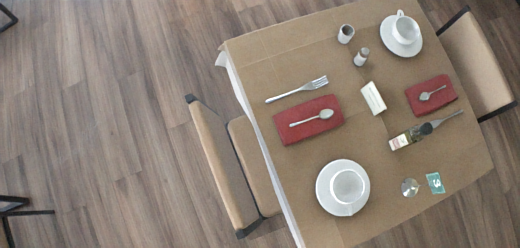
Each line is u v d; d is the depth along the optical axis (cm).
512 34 193.8
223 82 180.2
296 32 104.6
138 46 184.5
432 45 105.1
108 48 184.2
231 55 102.6
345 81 101.4
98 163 169.8
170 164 170.5
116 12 189.6
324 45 103.8
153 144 172.6
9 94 177.7
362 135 97.9
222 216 165.5
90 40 185.4
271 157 96.2
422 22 107.0
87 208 164.4
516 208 166.5
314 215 92.8
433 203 93.7
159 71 181.2
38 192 165.1
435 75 102.7
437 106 99.3
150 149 172.0
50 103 176.6
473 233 163.7
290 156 96.3
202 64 182.3
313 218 92.6
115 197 166.2
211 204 166.6
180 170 170.0
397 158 96.5
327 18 106.0
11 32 187.8
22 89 178.4
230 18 188.7
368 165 96.0
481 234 163.5
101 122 174.6
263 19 188.8
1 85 179.0
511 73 186.5
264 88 100.4
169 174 169.4
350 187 92.8
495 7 198.4
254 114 98.8
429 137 98.1
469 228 164.4
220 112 176.7
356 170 94.2
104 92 178.3
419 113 98.5
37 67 181.7
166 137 173.5
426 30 106.4
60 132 173.0
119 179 168.3
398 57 103.7
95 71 181.0
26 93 177.9
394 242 163.2
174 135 173.7
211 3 190.9
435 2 195.8
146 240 161.9
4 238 116.7
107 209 164.7
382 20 106.5
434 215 166.2
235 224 83.1
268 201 122.4
